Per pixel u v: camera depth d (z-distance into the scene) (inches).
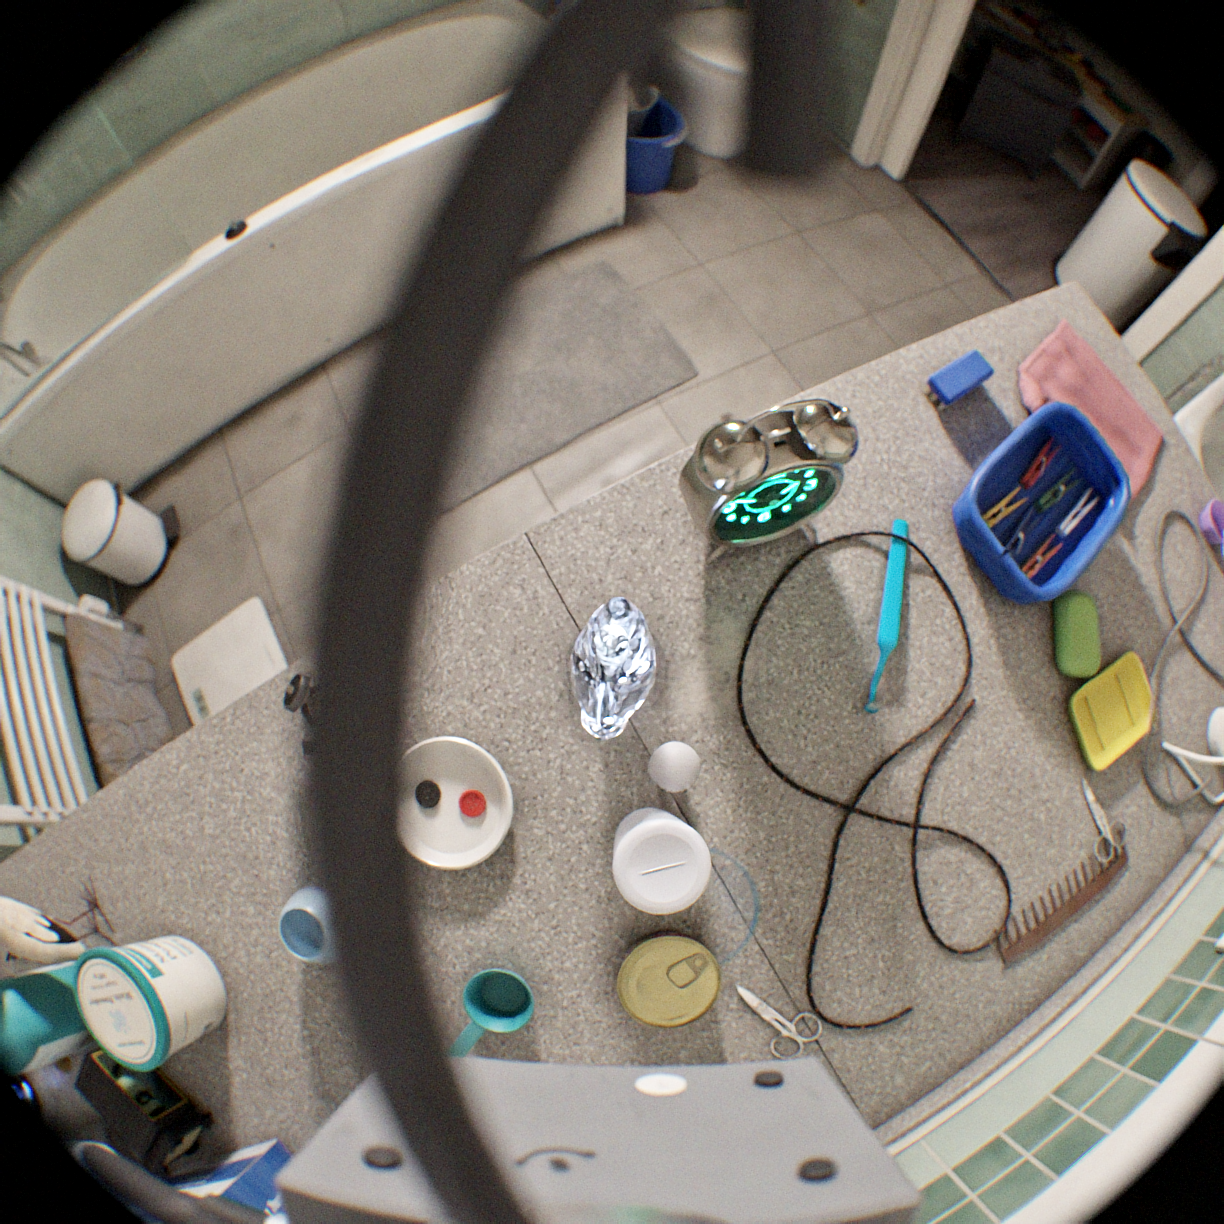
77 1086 14.61
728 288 64.88
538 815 20.16
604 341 63.02
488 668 21.07
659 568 21.71
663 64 58.71
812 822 20.08
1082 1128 11.49
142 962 15.40
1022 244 68.20
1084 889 19.17
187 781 20.22
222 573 58.70
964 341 23.76
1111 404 23.21
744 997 18.78
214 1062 17.97
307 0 39.44
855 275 65.66
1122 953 17.58
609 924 19.47
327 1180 2.59
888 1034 18.49
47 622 44.29
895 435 22.76
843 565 21.74
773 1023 18.58
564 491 60.04
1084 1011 16.81
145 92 37.94
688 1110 4.03
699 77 55.59
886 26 48.41
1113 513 20.02
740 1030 18.69
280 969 18.94
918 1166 14.82
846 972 19.03
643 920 19.49
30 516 45.84
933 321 64.56
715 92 57.15
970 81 63.62
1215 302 36.00
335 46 47.58
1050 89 53.61
